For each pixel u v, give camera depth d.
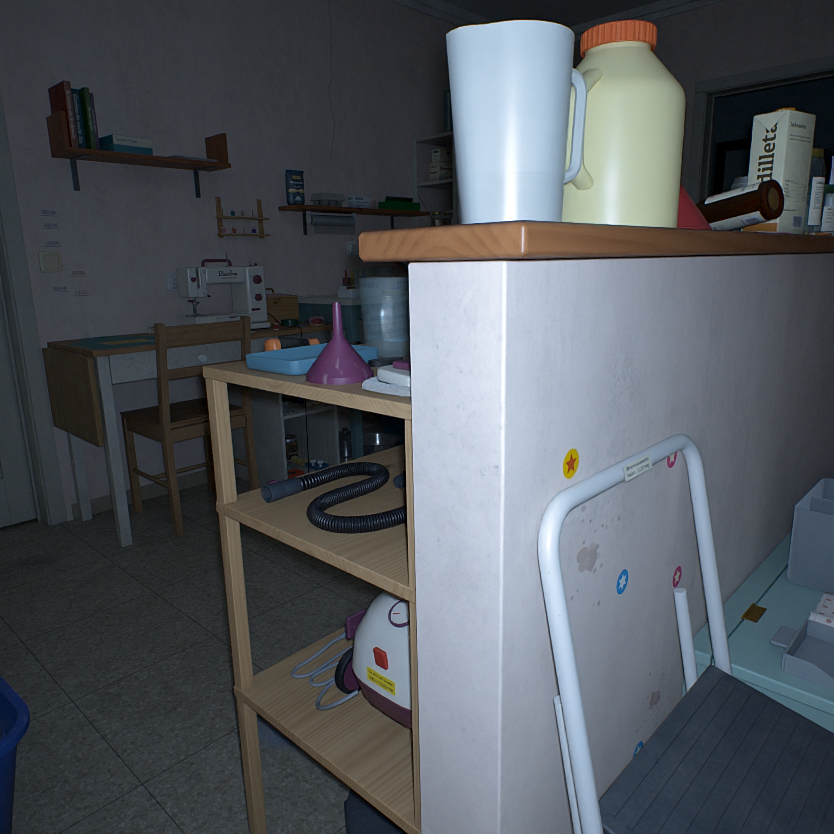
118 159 2.669
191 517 2.847
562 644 0.645
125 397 2.939
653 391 0.824
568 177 0.676
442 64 4.081
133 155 2.641
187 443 3.193
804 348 1.341
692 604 1.056
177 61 2.891
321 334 3.196
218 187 3.117
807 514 1.194
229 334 2.664
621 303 0.726
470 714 0.695
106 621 2.024
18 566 2.412
